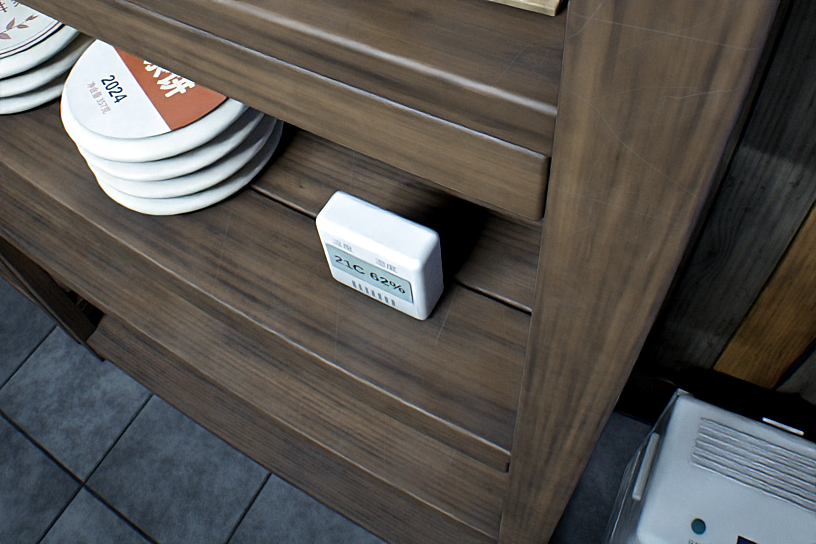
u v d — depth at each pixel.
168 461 1.263
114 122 0.512
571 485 0.371
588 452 0.323
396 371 0.447
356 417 0.721
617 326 0.228
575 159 0.184
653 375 1.114
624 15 0.147
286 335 0.470
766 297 0.878
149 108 0.523
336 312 0.484
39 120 0.645
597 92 0.165
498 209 0.549
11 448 1.273
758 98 0.691
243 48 0.245
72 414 1.335
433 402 0.429
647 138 0.166
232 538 1.151
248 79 0.256
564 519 1.160
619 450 1.254
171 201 0.545
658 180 0.173
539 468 0.374
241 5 0.228
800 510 0.744
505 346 0.458
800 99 0.665
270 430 1.222
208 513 1.186
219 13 0.235
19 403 1.349
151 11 0.264
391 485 0.664
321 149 0.607
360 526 1.113
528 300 0.485
